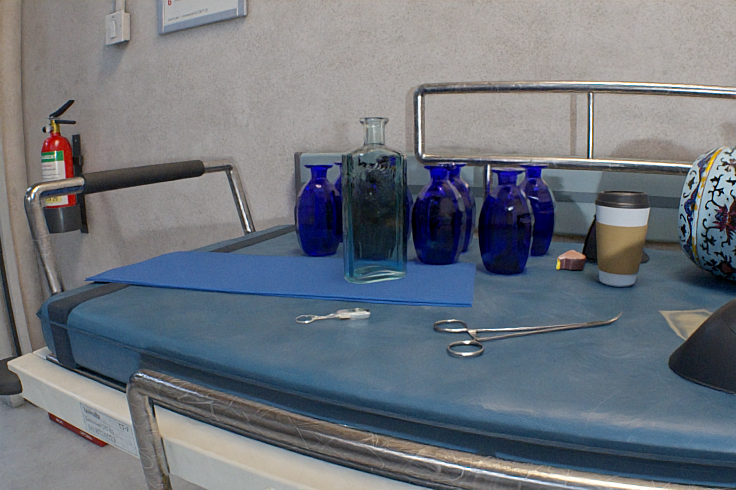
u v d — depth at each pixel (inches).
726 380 12.30
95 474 53.96
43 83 62.84
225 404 13.72
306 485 14.55
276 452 16.22
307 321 19.17
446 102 40.51
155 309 20.85
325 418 15.29
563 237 38.71
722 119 31.92
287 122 47.02
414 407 14.07
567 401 12.99
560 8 35.27
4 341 65.71
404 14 40.40
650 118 34.22
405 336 17.88
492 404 13.39
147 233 58.04
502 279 24.32
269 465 15.50
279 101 46.95
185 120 52.27
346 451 12.05
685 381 13.30
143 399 15.60
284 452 16.23
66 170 58.16
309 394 15.32
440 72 40.20
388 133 43.11
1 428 60.97
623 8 33.32
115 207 59.85
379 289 22.79
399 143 42.88
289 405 15.84
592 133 32.47
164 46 51.77
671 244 35.25
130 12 53.18
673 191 33.76
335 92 44.40
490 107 39.13
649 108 34.10
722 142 32.25
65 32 59.00
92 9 55.98
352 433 12.21
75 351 20.90
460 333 17.95
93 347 20.06
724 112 31.76
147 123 54.82
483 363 15.63
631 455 11.43
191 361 17.47
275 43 45.94
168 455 17.04
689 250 22.41
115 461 57.01
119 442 18.35
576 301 20.79
